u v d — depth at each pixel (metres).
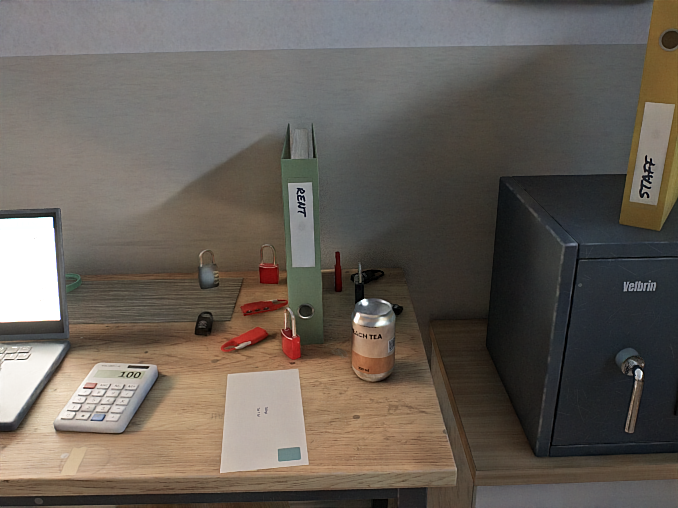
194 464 0.781
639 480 0.959
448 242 1.320
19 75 1.171
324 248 1.320
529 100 1.208
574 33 1.162
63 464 0.784
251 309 1.147
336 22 1.147
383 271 1.318
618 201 0.993
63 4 1.125
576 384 0.916
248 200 1.276
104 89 1.185
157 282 1.281
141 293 1.234
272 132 1.223
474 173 1.263
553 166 1.260
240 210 1.284
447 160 1.251
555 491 0.990
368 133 1.227
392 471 0.765
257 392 0.922
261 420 0.861
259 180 1.260
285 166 0.927
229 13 1.138
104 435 0.836
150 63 1.168
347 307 1.169
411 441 0.815
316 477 0.765
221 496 0.815
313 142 1.079
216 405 0.894
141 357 1.018
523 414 1.024
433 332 1.336
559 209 0.961
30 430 0.847
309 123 1.218
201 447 0.811
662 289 0.858
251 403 0.897
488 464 0.958
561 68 1.186
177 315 1.146
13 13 1.129
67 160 1.237
